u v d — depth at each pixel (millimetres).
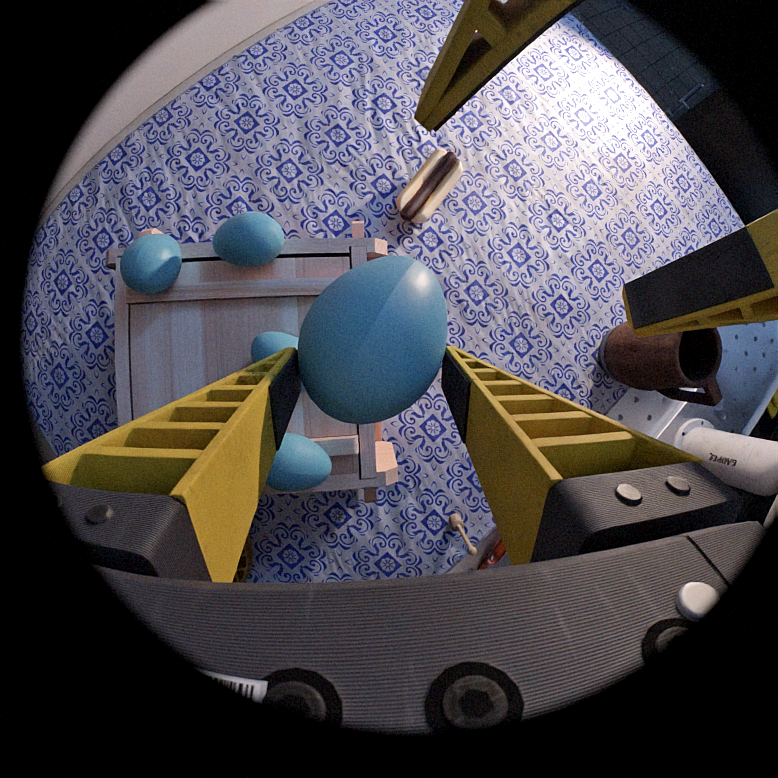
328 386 118
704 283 92
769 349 706
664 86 1763
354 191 586
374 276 128
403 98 606
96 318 517
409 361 120
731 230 702
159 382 375
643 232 663
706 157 1040
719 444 554
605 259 647
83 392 508
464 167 616
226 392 96
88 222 519
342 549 558
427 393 589
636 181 667
